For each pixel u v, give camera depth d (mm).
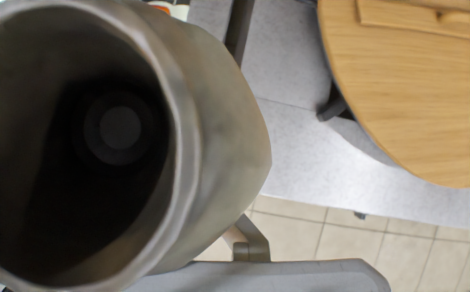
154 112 158
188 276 106
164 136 141
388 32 446
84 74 130
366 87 451
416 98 456
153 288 102
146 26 64
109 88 155
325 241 1366
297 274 108
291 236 1357
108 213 119
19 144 110
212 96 87
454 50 452
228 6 496
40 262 79
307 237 1361
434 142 463
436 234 1394
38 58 98
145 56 71
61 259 86
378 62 449
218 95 89
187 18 495
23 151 112
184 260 104
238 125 94
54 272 77
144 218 104
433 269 1411
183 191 69
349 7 441
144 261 70
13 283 68
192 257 106
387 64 450
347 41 445
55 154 134
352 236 1370
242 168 95
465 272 1427
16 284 68
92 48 107
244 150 95
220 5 496
